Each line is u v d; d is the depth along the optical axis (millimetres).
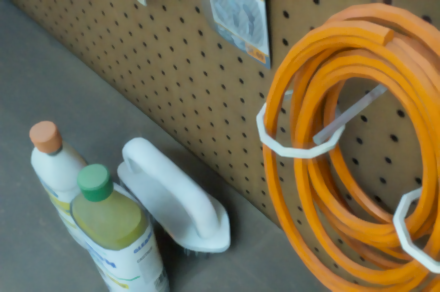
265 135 377
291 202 576
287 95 398
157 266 524
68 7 736
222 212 606
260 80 482
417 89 264
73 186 538
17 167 707
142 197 625
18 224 656
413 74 262
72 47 823
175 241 629
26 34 863
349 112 282
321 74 319
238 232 631
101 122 745
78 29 757
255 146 563
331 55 318
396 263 436
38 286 608
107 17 657
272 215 632
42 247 636
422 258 318
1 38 860
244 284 593
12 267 623
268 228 632
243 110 538
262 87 487
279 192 427
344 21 281
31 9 863
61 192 538
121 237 464
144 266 503
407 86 273
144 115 748
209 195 622
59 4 755
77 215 481
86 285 604
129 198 487
